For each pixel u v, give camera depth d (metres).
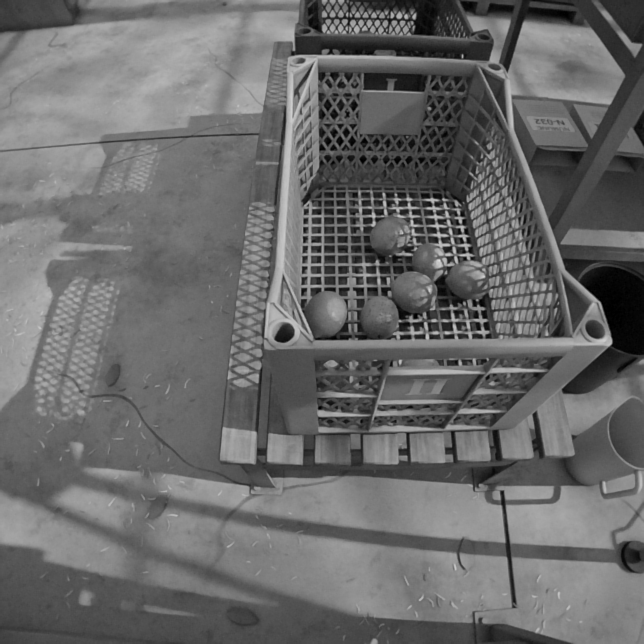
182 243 1.328
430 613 0.853
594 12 0.793
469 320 0.783
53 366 1.127
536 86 1.775
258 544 0.925
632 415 0.893
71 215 1.394
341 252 0.871
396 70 0.714
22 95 1.770
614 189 1.187
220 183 1.453
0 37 2.060
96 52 1.930
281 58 1.227
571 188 0.934
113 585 0.871
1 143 1.603
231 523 0.946
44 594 0.854
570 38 2.021
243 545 0.923
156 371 1.124
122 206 1.409
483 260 0.837
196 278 1.265
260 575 0.893
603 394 1.091
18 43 2.018
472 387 0.538
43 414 1.060
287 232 0.599
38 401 1.077
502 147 0.708
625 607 0.842
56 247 1.328
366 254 0.852
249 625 0.841
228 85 1.743
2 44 2.016
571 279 0.515
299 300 0.802
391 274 0.830
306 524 0.947
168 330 1.183
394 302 0.801
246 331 0.786
